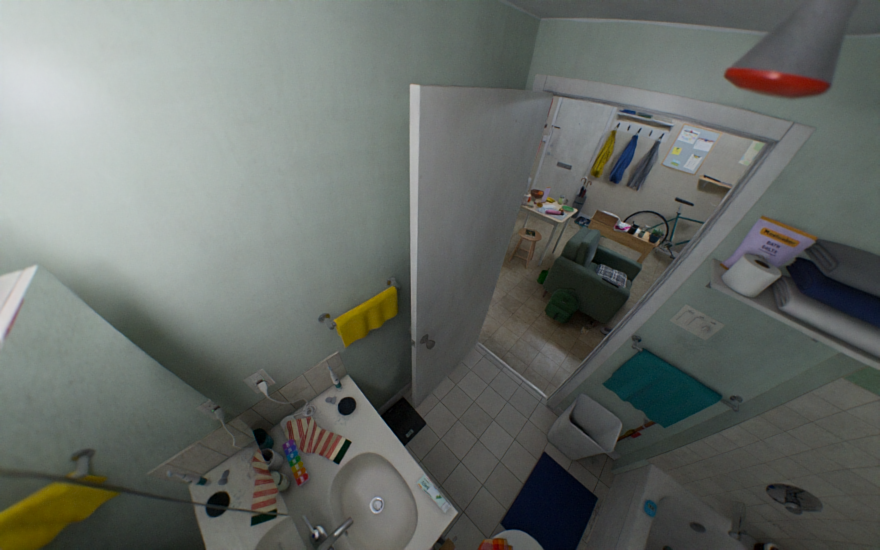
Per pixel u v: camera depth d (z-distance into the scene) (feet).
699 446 3.519
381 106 2.153
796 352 2.493
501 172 3.299
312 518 2.605
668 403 3.728
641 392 4.039
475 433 5.856
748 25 1.726
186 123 1.316
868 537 2.323
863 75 1.511
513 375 7.087
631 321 3.875
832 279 1.800
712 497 3.662
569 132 13.847
